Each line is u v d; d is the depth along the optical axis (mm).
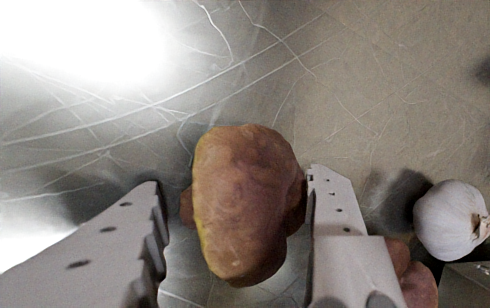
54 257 64
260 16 105
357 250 63
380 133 152
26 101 85
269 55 110
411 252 195
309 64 120
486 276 184
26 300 58
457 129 193
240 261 76
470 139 205
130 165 94
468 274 178
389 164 162
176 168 101
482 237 153
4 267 91
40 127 86
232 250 74
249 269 80
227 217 72
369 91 142
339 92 132
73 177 90
